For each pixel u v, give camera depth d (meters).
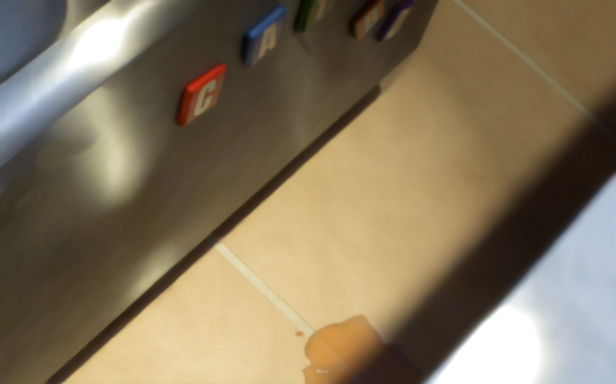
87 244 0.718
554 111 1.108
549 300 0.068
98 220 0.698
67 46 0.377
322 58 0.798
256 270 1.044
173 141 0.690
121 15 0.381
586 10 1.159
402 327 1.023
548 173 1.081
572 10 1.158
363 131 1.097
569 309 0.068
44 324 0.780
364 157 1.086
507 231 1.057
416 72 1.123
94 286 0.803
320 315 1.028
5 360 0.774
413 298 1.033
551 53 1.135
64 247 0.688
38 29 0.449
